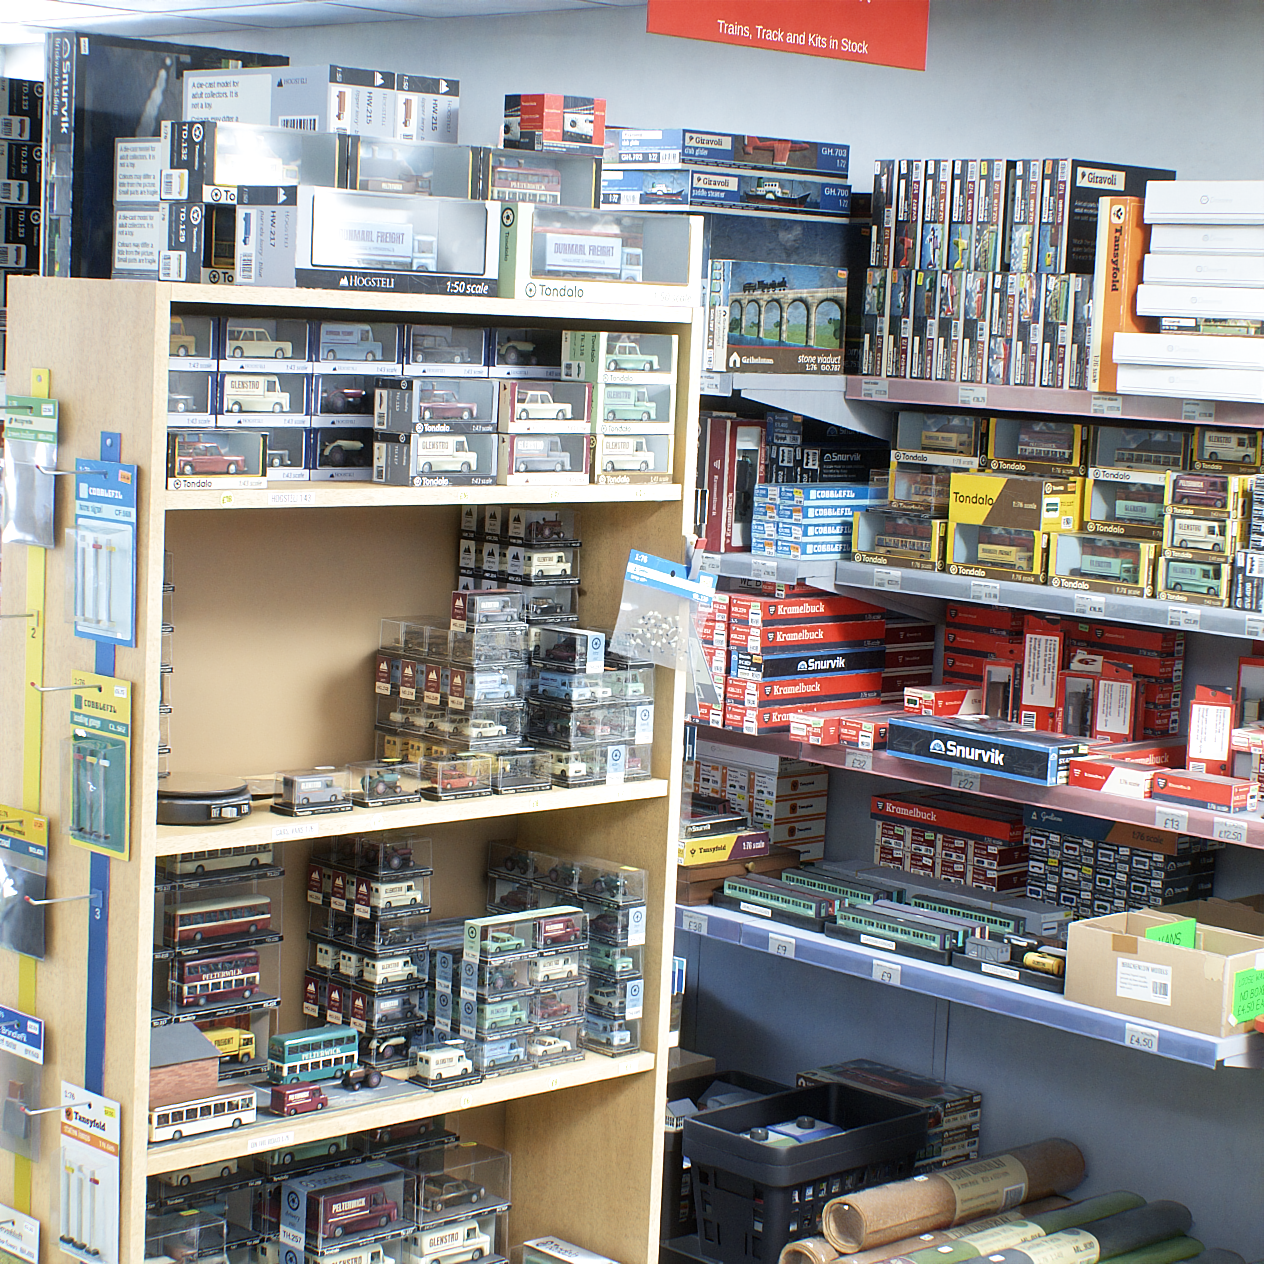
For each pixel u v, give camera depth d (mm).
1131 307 4675
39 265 4158
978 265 4911
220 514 3369
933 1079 5503
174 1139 3106
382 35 6615
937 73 5449
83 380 3044
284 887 3497
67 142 3864
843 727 5049
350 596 3518
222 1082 3339
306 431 3247
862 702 5314
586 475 3413
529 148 3551
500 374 3442
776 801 5579
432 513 3595
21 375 3130
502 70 6327
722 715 5191
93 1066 3085
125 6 6520
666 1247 5251
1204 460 4683
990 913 4998
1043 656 5068
